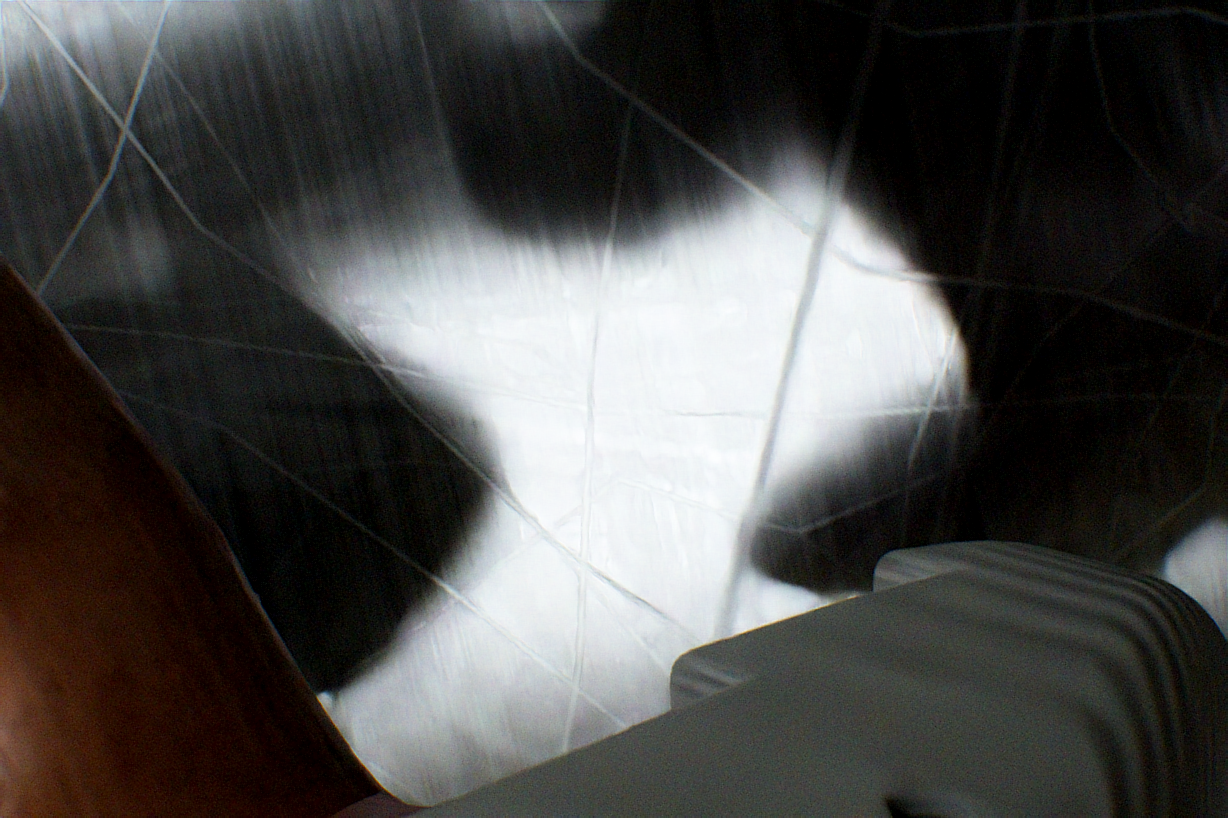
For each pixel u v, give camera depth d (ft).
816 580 0.314
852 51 0.291
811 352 0.305
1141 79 0.275
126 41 0.341
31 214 0.358
